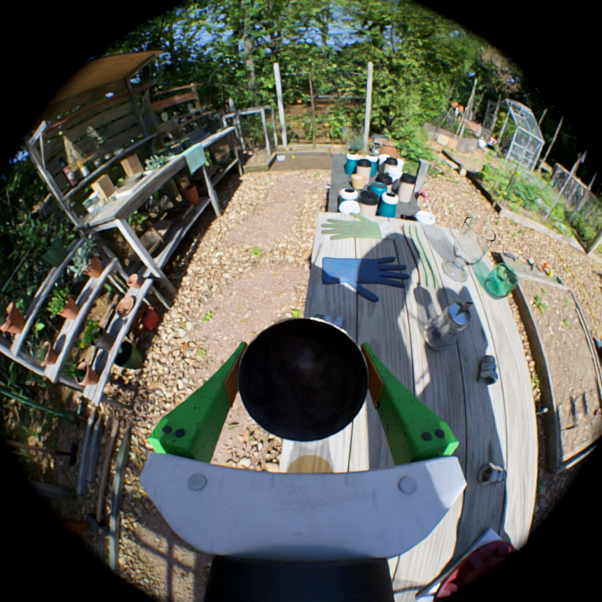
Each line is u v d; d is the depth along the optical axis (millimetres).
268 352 189
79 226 876
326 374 204
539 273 1300
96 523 486
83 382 720
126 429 970
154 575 408
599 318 989
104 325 1418
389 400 94
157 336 1323
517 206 1885
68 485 632
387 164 1049
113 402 883
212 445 83
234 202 2236
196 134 1898
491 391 332
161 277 1325
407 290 488
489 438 280
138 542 540
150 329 1336
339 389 175
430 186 2315
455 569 125
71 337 752
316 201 2083
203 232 1917
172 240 1525
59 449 780
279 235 1806
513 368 347
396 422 83
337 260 538
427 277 501
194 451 66
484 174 2300
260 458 920
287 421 148
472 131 5314
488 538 147
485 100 4511
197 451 68
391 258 534
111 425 977
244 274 1575
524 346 1072
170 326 1372
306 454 318
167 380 1159
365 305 473
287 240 1775
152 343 1314
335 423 135
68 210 792
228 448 936
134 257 1339
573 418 596
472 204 2105
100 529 463
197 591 397
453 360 383
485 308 442
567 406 662
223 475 51
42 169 490
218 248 1785
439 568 146
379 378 109
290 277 1523
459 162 2862
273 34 3953
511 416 291
